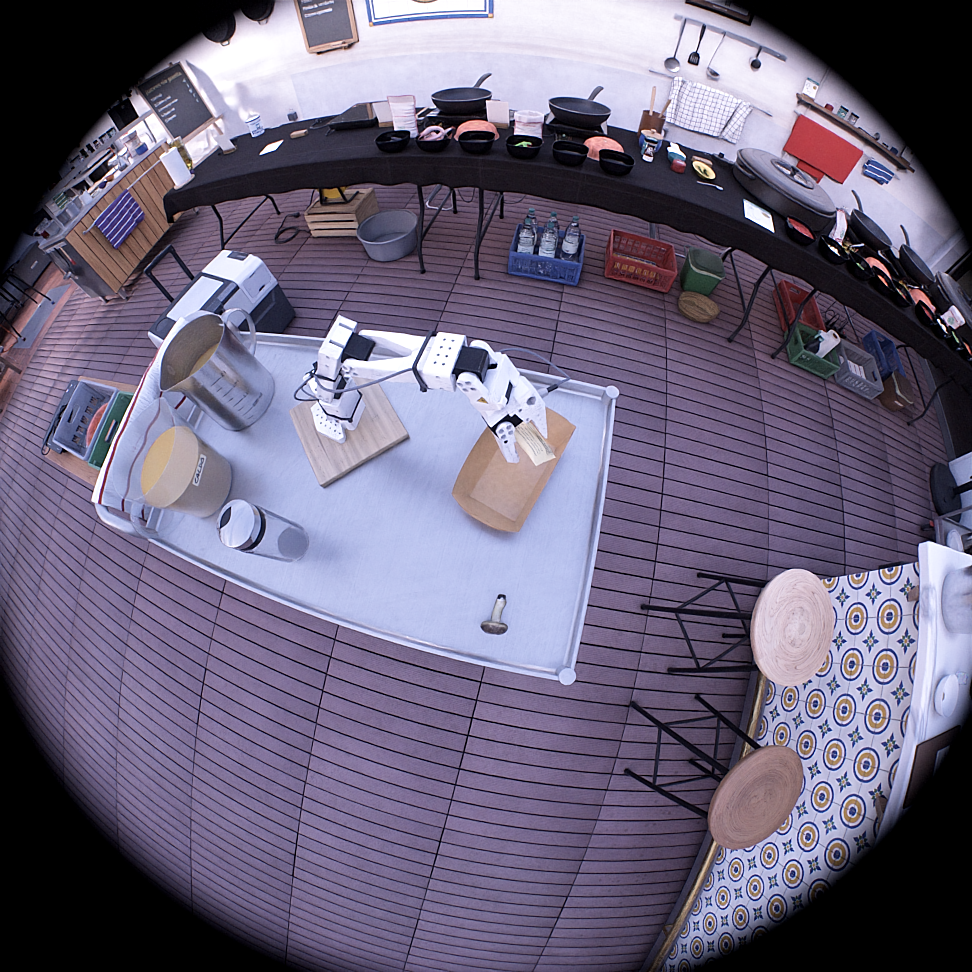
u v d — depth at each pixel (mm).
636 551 1432
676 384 1700
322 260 1985
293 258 2008
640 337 1781
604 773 1148
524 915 900
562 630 506
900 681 543
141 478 462
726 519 1473
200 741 1113
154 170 1645
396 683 1263
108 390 959
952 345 974
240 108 1960
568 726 1213
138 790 957
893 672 580
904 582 642
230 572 522
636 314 1834
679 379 1703
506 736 1202
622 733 1197
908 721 405
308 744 1161
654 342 1773
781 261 1180
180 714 1145
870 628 726
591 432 606
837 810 526
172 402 599
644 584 1388
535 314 1815
